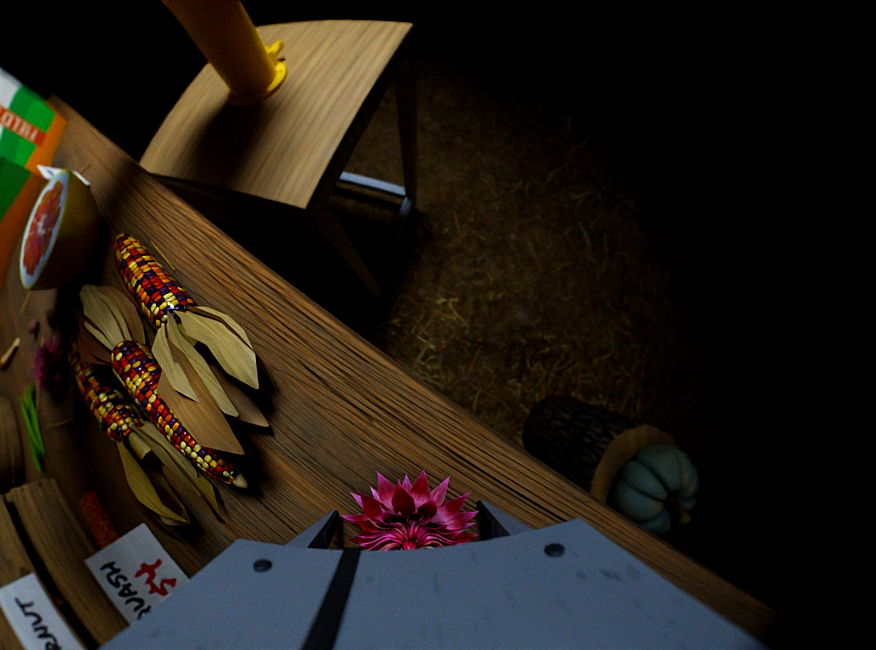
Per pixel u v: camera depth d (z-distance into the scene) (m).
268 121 0.377
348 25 0.394
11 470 0.226
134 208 0.252
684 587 0.095
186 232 0.227
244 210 0.988
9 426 0.247
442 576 0.060
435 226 1.108
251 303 0.202
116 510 0.202
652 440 0.458
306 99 0.371
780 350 0.639
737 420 0.679
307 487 0.174
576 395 0.908
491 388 0.978
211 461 0.155
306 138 0.357
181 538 0.184
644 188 0.951
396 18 1.374
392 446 0.169
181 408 0.140
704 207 0.862
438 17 1.319
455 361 1.018
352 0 1.497
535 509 0.145
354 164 1.219
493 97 1.155
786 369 0.608
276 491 0.177
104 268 0.249
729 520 0.578
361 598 0.053
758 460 0.589
